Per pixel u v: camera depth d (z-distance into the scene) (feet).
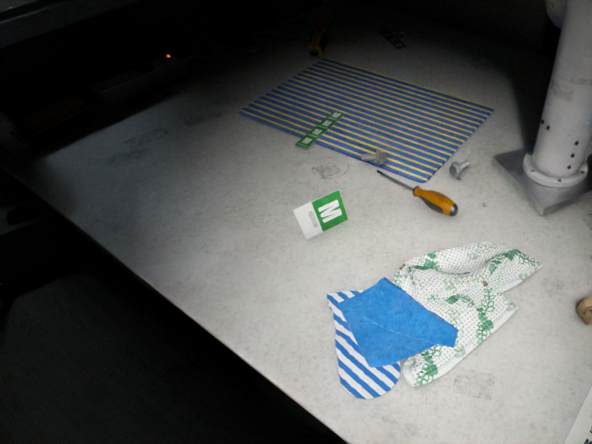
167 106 2.590
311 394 1.485
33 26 2.303
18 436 3.929
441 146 2.328
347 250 1.888
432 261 1.803
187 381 4.255
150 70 2.629
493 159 2.203
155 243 1.913
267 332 1.635
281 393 4.179
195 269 1.823
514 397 1.479
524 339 1.617
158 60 2.701
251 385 4.229
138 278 2.507
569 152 1.912
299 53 2.999
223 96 2.658
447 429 1.412
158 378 4.275
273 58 2.955
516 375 1.528
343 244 1.909
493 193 2.114
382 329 1.596
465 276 1.641
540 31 2.927
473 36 3.159
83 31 2.556
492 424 1.422
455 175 2.182
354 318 1.635
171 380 4.262
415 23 3.294
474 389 1.496
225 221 1.997
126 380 4.262
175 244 1.910
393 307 1.619
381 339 1.575
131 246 1.902
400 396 1.481
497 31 3.114
